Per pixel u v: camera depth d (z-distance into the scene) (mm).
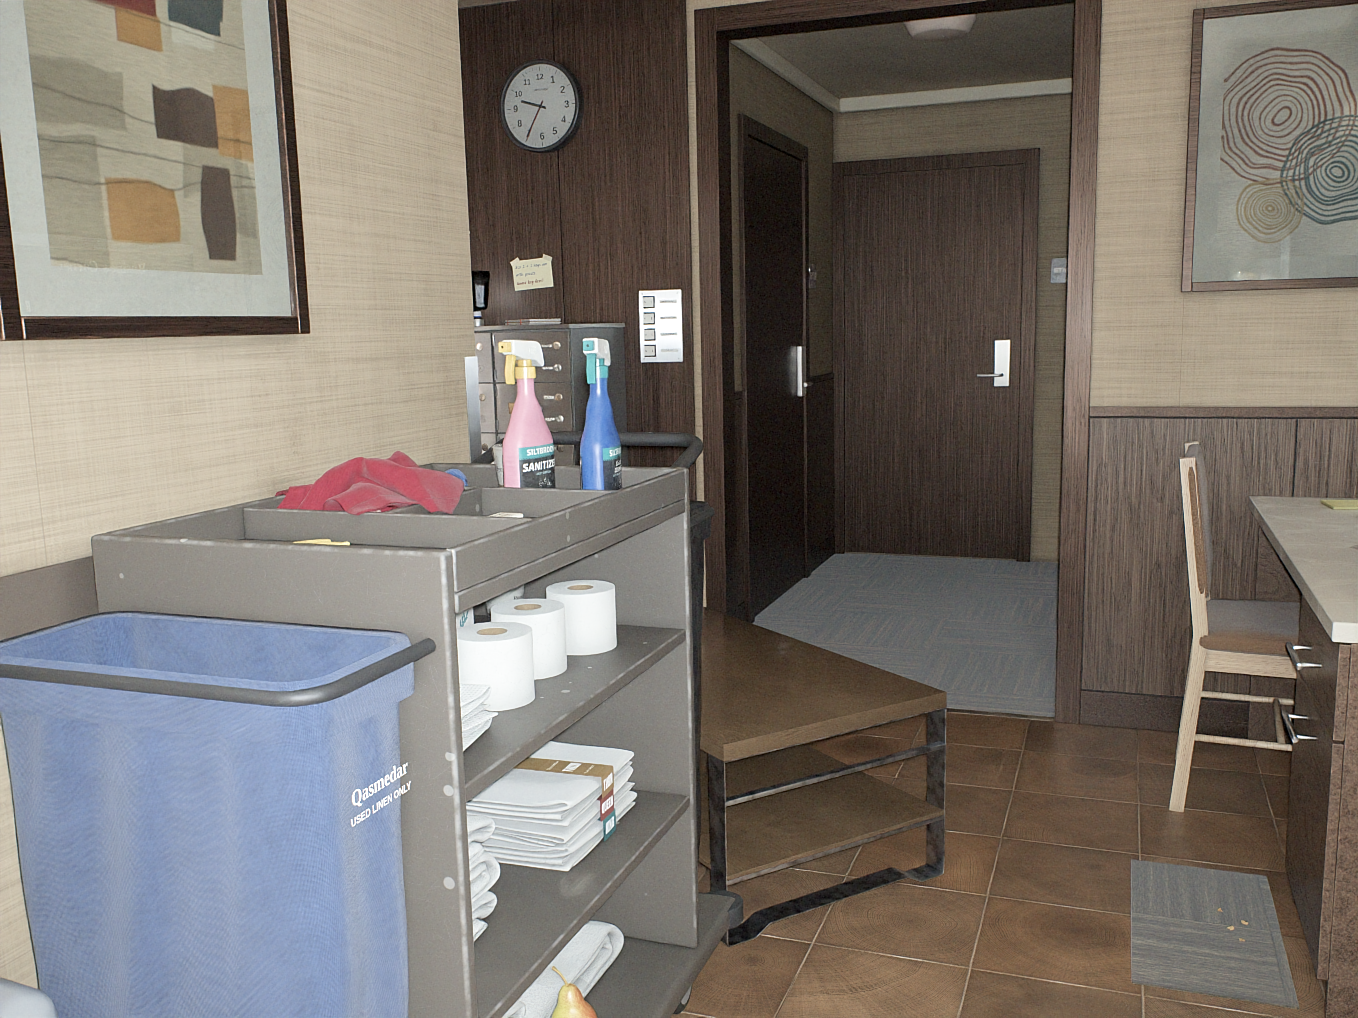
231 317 1710
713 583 4124
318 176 1922
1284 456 3449
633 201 3991
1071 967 2363
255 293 1775
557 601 1832
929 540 6458
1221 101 3355
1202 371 3493
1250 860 2806
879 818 2697
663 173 3940
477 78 4115
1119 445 3599
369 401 2073
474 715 1515
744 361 4922
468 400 2382
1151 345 3530
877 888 2711
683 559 2022
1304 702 2419
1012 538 6304
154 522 1550
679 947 2144
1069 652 3746
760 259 5107
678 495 1968
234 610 1402
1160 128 3430
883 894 2682
